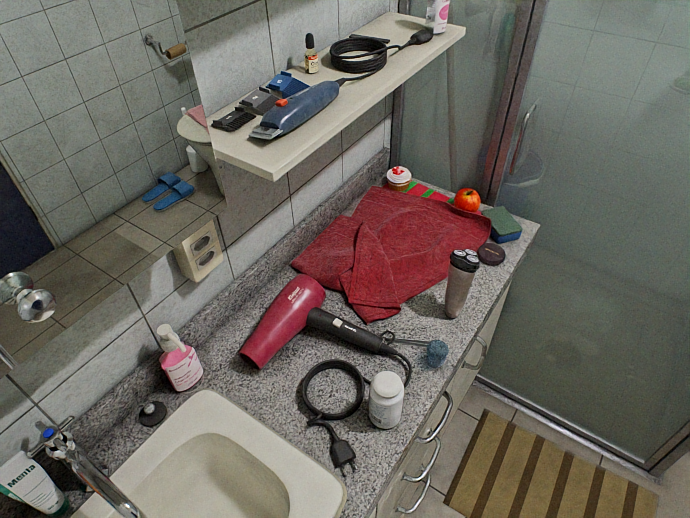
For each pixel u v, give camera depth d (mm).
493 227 1159
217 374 928
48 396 730
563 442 1669
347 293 1043
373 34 989
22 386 685
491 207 1261
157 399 894
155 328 867
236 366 940
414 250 1148
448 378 926
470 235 1181
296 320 939
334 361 916
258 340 909
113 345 798
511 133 1143
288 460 797
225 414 857
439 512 1521
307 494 759
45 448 762
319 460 808
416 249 1150
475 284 1075
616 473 1592
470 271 894
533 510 1516
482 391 1812
